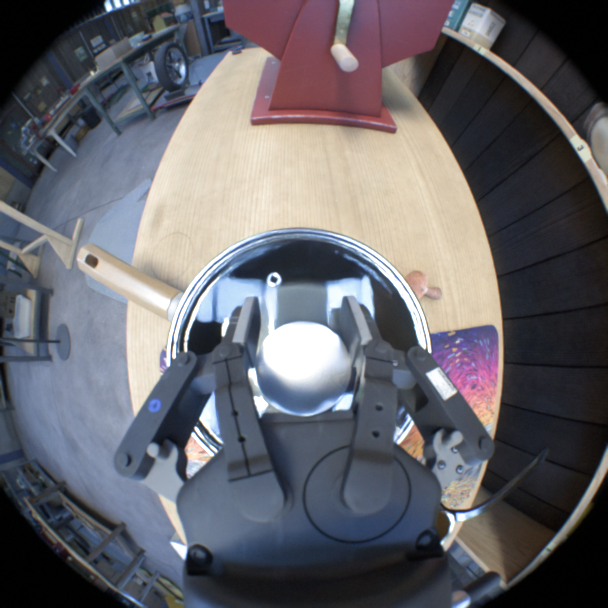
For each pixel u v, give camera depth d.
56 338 0.842
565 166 0.119
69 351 0.852
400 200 0.249
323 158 0.255
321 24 0.099
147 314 0.208
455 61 0.248
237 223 0.232
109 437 0.783
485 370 0.212
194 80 1.142
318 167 0.252
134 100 1.073
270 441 0.052
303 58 0.156
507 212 0.339
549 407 0.188
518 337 0.331
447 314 0.226
